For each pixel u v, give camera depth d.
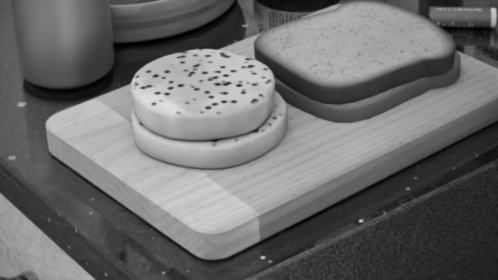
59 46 0.832
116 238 0.706
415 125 0.766
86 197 0.743
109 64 0.864
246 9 0.962
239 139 0.724
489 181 0.686
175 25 0.917
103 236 0.708
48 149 0.791
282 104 0.758
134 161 0.738
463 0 0.968
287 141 0.753
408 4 0.963
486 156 0.771
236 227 0.682
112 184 0.734
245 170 0.727
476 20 0.917
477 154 0.773
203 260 0.687
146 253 0.693
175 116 0.715
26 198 0.765
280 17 0.948
